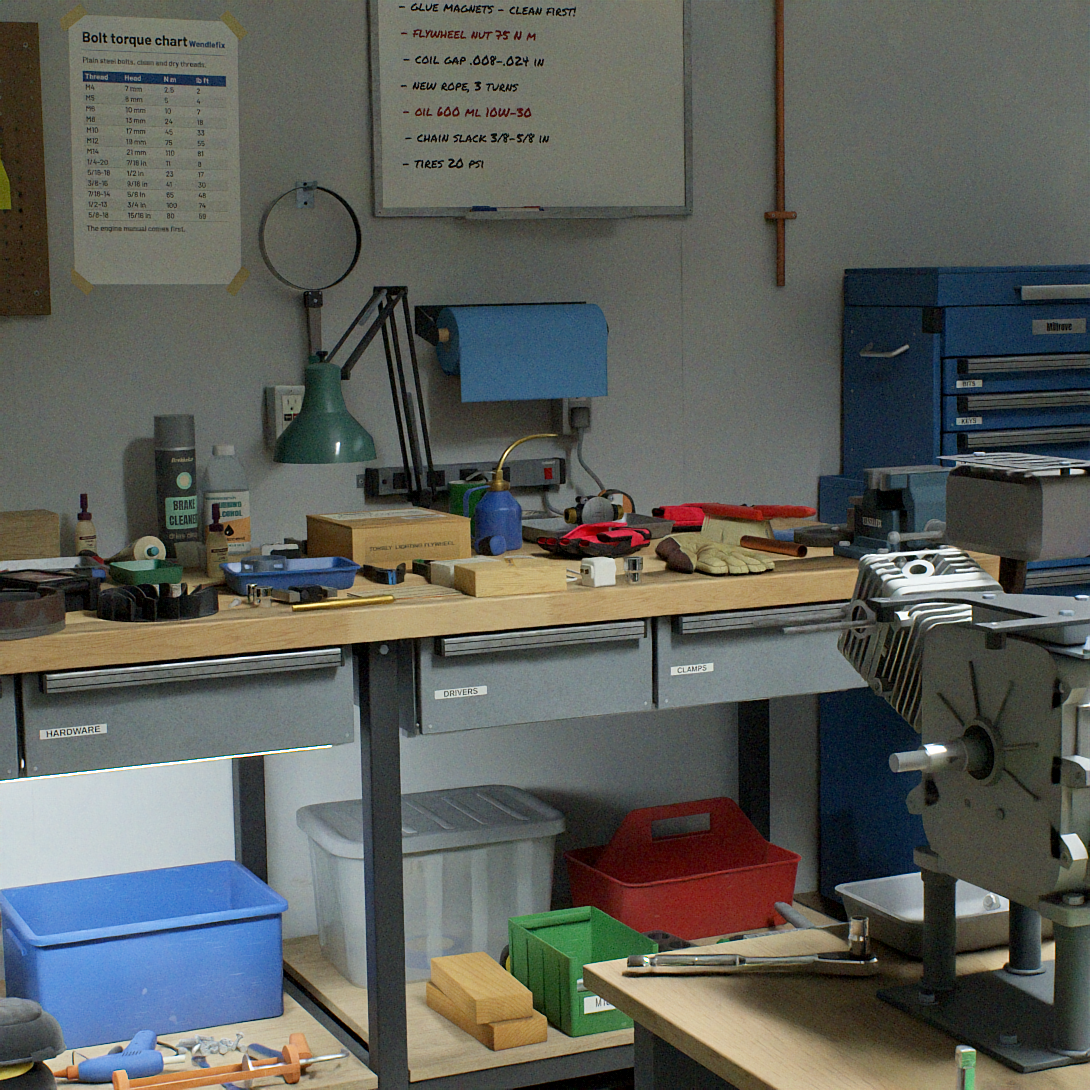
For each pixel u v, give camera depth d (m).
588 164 3.964
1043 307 4.000
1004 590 1.794
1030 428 4.344
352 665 3.377
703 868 3.919
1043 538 1.738
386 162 3.808
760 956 1.815
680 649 3.297
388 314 3.483
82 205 3.612
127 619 2.986
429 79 3.824
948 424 3.940
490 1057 3.254
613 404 4.046
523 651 3.191
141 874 3.613
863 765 4.145
